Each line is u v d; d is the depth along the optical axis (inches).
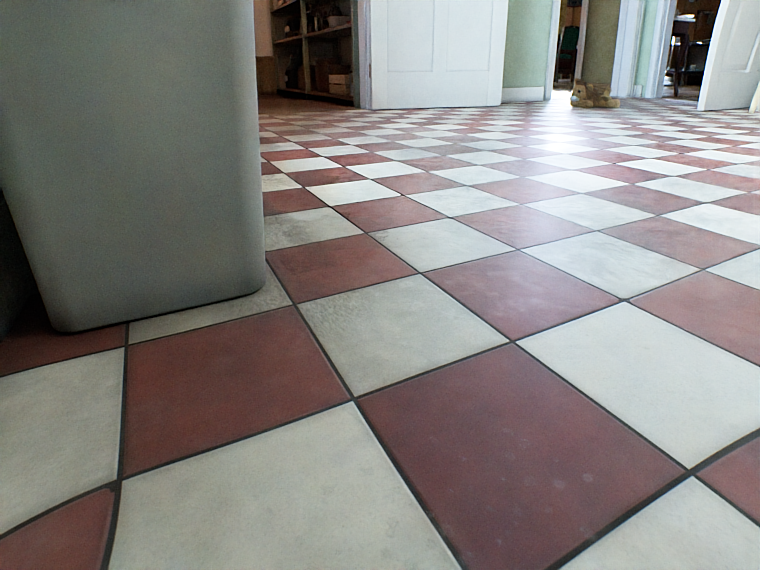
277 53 197.63
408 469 11.56
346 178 42.79
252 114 18.22
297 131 76.28
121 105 15.70
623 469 11.38
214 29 16.31
